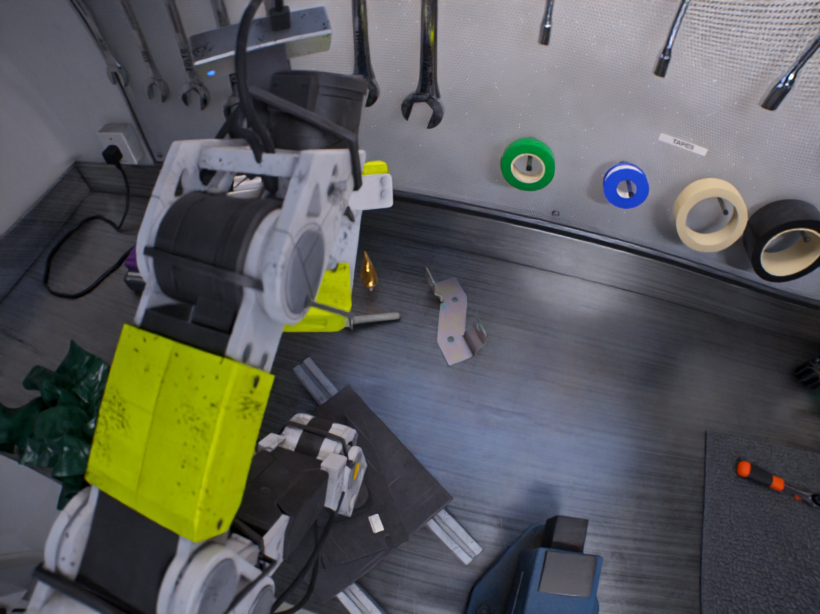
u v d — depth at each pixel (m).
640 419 0.588
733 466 0.533
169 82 0.572
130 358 0.165
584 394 0.613
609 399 0.607
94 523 0.150
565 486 0.542
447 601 0.467
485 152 0.567
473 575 0.484
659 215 0.557
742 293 0.615
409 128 0.567
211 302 0.175
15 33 0.570
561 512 0.523
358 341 0.664
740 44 0.335
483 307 0.694
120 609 0.144
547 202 0.608
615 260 0.662
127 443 0.155
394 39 0.456
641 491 0.530
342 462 0.356
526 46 0.421
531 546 0.486
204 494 0.149
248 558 0.211
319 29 0.233
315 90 0.206
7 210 0.703
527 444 0.576
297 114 0.194
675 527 0.497
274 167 0.190
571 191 0.578
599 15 0.361
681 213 0.479
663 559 0.475
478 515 0.527
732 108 0.401
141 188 0.836
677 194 0.515
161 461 0.152
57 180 0.789
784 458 0.532
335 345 0.660
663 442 0.566
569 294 0.707
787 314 0.612
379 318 0.669
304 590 0.472
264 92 0.193
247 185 0.323
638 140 0.473
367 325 0.678
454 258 0.747
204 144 0.196
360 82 0.221
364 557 0.467
